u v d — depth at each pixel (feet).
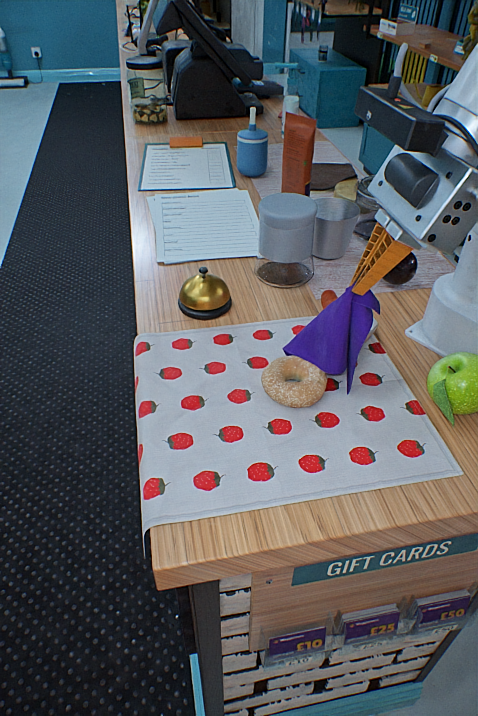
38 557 4.784
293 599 2.202
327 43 25.525
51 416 6.144
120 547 4.868
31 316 7.688
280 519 1.703
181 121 5.086
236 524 1.687
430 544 2.105
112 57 18.772
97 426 6.030
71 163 12.543
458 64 7.933
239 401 2.114
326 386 2.189
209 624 2.282
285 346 2.284
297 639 2.380
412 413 2.075
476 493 1.789
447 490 1.797
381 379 2.228
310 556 1.710
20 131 14.425
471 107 1.472
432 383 2.014
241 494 1.773
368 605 2.419
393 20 10.080
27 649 4.179
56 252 9.176
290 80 4.395
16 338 7.281
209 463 1.873
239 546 1.628
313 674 3.135
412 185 1.578
